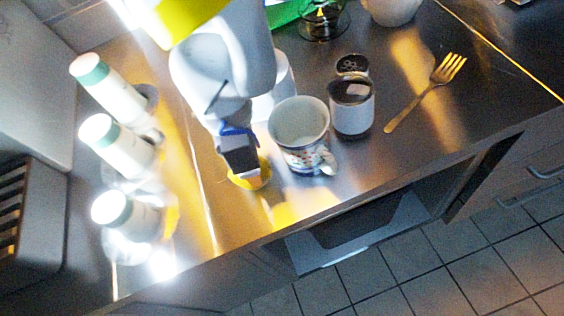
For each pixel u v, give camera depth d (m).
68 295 0.513
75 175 0.652
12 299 0.535
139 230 0.516
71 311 0.497
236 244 0.488
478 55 0.560
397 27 0.645
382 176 0.487
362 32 0.662
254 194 0.526
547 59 0.521
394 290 1.201
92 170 0.648
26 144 0.571
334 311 1.214
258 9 0.287
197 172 0.579
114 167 0.638
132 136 0.591
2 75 0.585
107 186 0.615
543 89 0.496
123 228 0.494
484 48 0.564
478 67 0.547
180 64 0.322
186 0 0.255
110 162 0.589
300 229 0.529
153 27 0.282
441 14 0.633
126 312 0.650
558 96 0.484
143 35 0.868
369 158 0.508
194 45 0.321
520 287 1.110
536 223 1.201
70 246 0.563
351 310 1.202
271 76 0.336
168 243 0.518
